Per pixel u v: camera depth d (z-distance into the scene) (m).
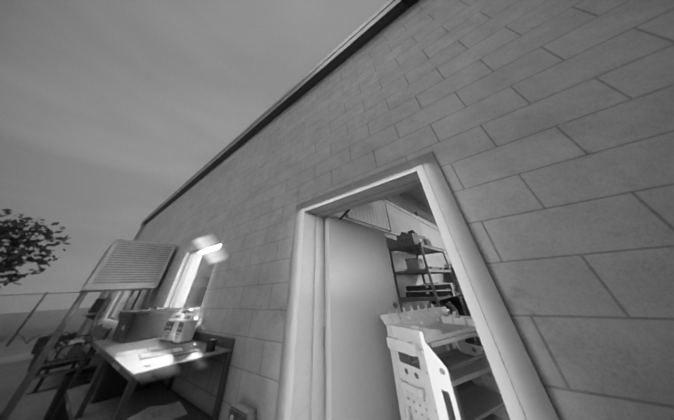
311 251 1.466
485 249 0.763
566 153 0.742
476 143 0.973
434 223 7.008
